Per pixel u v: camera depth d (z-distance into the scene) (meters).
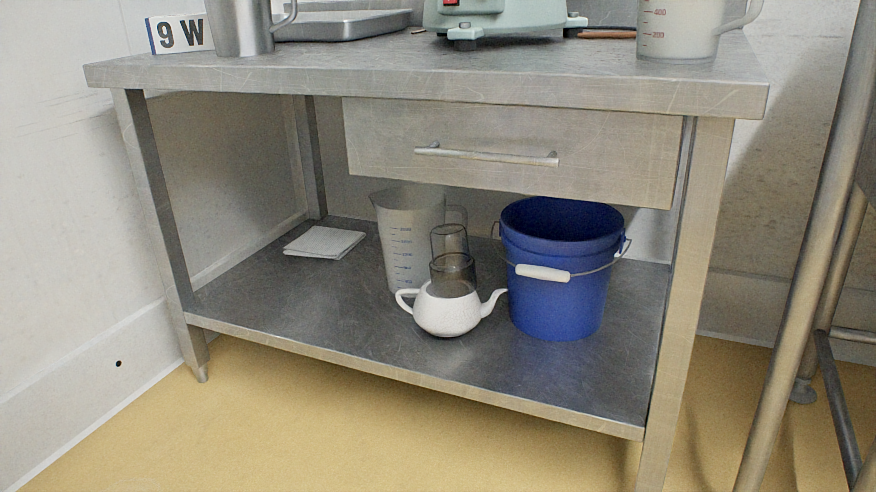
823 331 1.059
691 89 0.590
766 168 1.174
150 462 1.060
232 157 1.437
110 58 1.088
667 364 0.763
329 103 1.553
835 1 1.006
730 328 1.332
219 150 1.393
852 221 0.968
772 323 1.285
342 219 1.580
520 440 1.080
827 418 1.085
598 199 0.714
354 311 1.145
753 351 1.290
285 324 1.112
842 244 0.990
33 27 0.945
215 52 0.998
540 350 1.003
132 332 1.212
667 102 0.605
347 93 0.764
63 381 1.076
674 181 0.667
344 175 1.633
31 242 1.001
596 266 0.958
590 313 1.007
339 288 1.232
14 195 0.961
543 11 0.858
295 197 1.701
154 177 1.058
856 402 1.120
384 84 0.735
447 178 0.791
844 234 0.983
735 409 1.124
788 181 1.166
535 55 0.777
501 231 1.035
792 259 1.227
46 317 1.046
